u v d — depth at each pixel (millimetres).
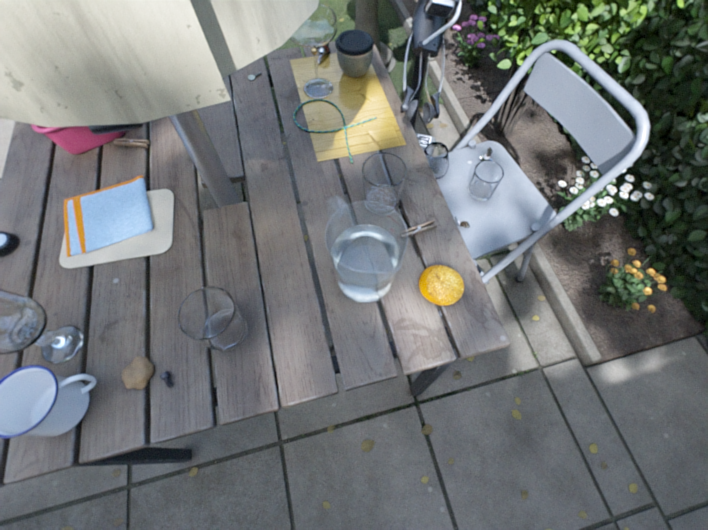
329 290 648
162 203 727
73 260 665
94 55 276
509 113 1773
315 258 678
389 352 599
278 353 596
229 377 577
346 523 1094
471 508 1116
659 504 1128
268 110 857
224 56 337
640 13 1131
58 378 512
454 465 1169
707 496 1139
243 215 720
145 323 619
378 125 837
